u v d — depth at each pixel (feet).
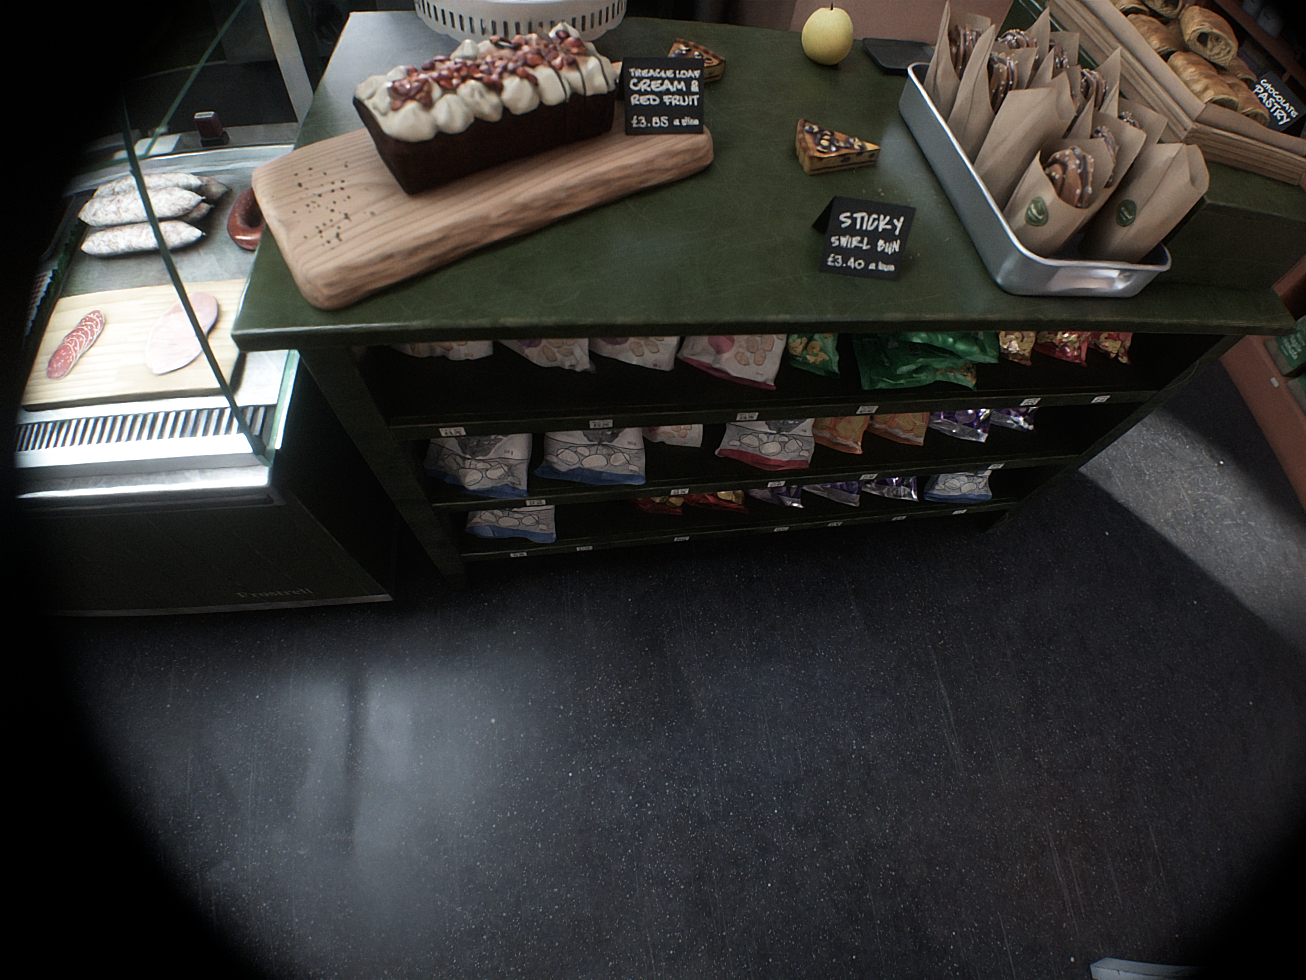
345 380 2.239
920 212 2.653
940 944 3.746
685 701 4.297
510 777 3.865
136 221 2.727
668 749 4.122
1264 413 6.764
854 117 2.959
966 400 3.201
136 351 2.495
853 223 2.253
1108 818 4.321
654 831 3.853
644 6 8.095
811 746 4.285
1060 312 2.488
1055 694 4.765
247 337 1.802
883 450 3.906
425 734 3.895
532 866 3.629
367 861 3.459
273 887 3.256
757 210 2.466
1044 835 4.199
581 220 2.268
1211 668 5.107
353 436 2.557
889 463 3.864
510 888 3.543
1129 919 3.950
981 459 4.004
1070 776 4.448
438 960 3.264
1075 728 4.647
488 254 2.110
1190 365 3.282
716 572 4.810
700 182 2.494
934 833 4.109
